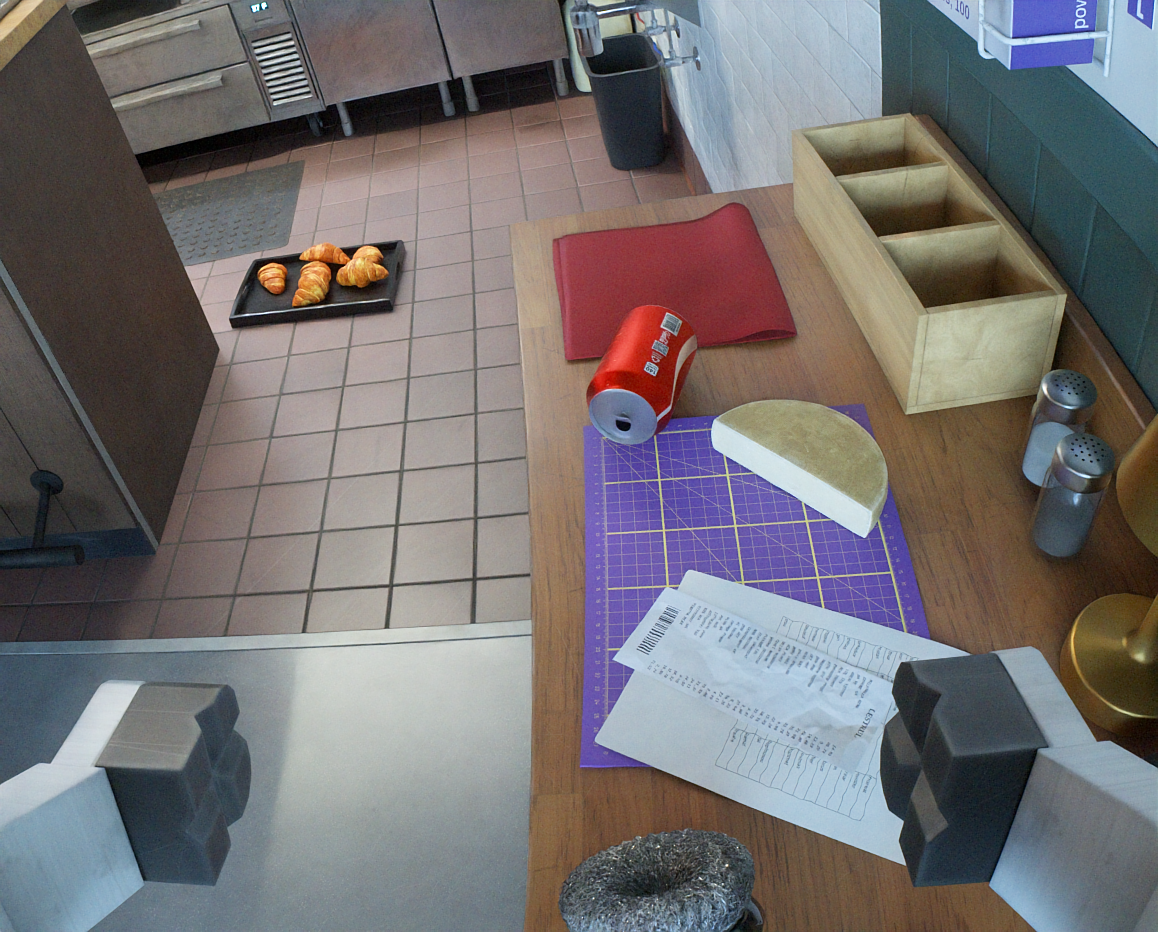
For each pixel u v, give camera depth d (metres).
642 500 0.651
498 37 2.932
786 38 1.194
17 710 1.939
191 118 3.428
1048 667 0.069
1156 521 0.312
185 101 3.386
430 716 1.581
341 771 1.568
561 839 0.500
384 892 1.375
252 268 2.832
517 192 2.704
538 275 0.895
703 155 2.136
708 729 0.506
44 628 2.092
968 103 0.660
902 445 0.587
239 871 1.495
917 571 0.516
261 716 1.715
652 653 0.559
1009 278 0.575
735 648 0.536
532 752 0.549
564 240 0.913
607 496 0.667
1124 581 0.434
